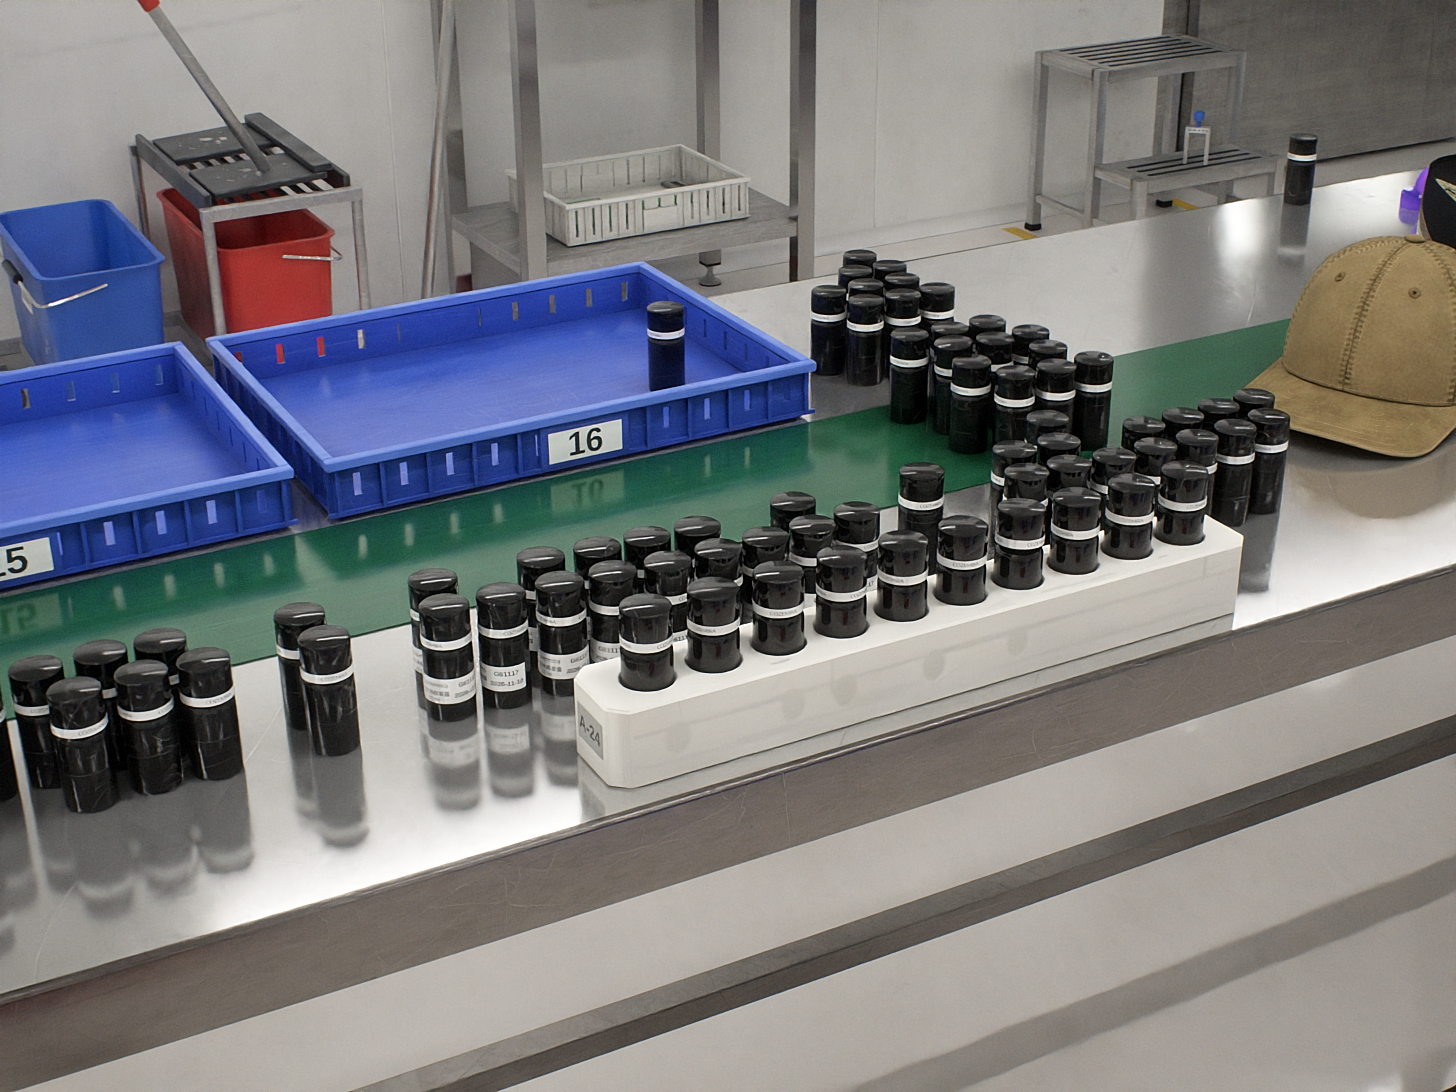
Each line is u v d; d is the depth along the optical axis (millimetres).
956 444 1548
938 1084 2124
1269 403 1455
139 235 3556
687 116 4407
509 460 1503
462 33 4094
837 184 4657
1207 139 4531
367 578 1368
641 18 4268
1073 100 4886
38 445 1567
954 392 1537
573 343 1760
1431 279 1576
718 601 1130
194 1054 2176
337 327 1706
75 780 1103
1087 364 1523
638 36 4280
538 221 3782
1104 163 5005
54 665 1119
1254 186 5164
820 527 1271
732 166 4507
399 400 1644
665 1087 2124
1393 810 2580
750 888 2443
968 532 1204
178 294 4018
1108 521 1275
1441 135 5527
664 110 4375
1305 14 5132
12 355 3906
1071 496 1249
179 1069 2154
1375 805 2591
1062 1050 2170
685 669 1151
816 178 4624
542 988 2274
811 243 4088
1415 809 2581
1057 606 1234
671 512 1459
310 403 1640
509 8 3627
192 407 1631
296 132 4008
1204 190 4855
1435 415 1573
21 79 3722
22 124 3753
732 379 1567
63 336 3395
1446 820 2558
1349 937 2342
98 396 1633
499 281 4343
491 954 2331
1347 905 2398
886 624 1198
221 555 1402
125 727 1114
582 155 4323
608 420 1528
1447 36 5398
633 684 1131
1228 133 4732
